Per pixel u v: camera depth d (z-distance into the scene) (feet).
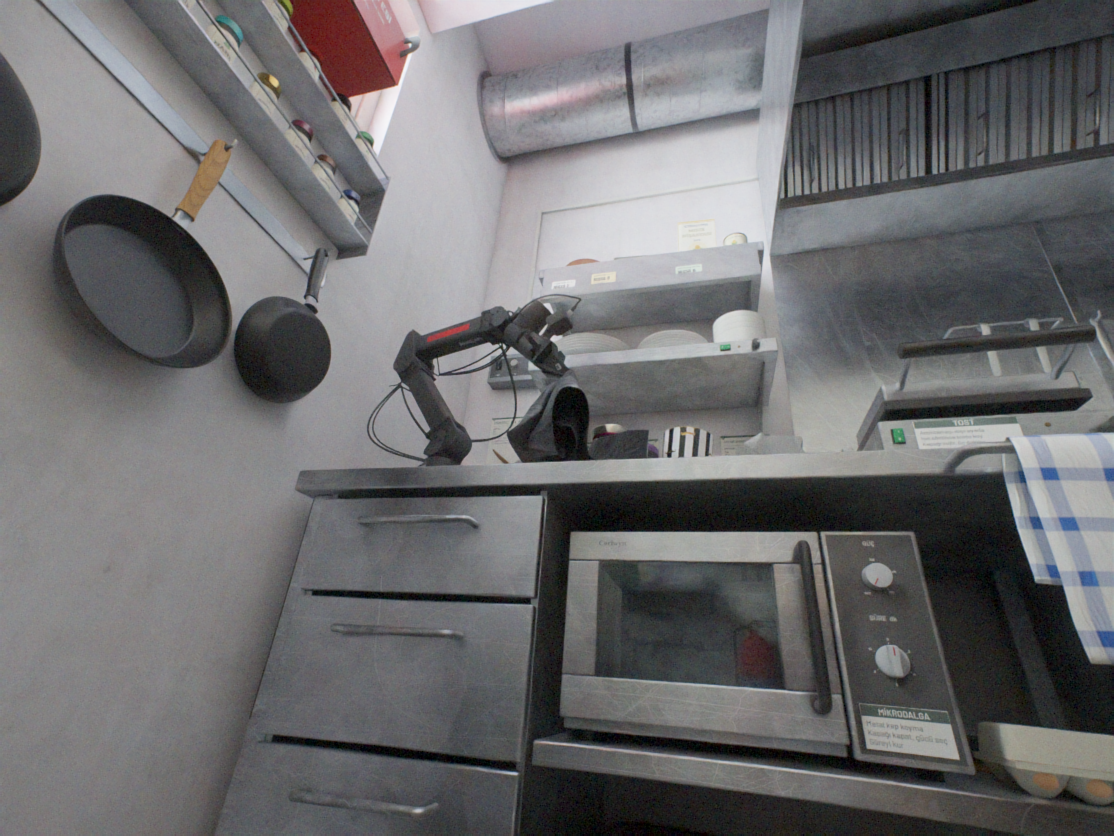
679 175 6.860
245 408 3.082
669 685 2.374
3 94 1.936
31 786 2.080
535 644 2.540
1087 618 1.828
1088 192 4.980
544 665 2.657
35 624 2.101
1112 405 4.380
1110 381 4.457
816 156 5.413
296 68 3.358
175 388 2.678
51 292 2.202
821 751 2.211
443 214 5.710
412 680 2.524
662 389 4.953
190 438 2.741
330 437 3.783
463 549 2.764
